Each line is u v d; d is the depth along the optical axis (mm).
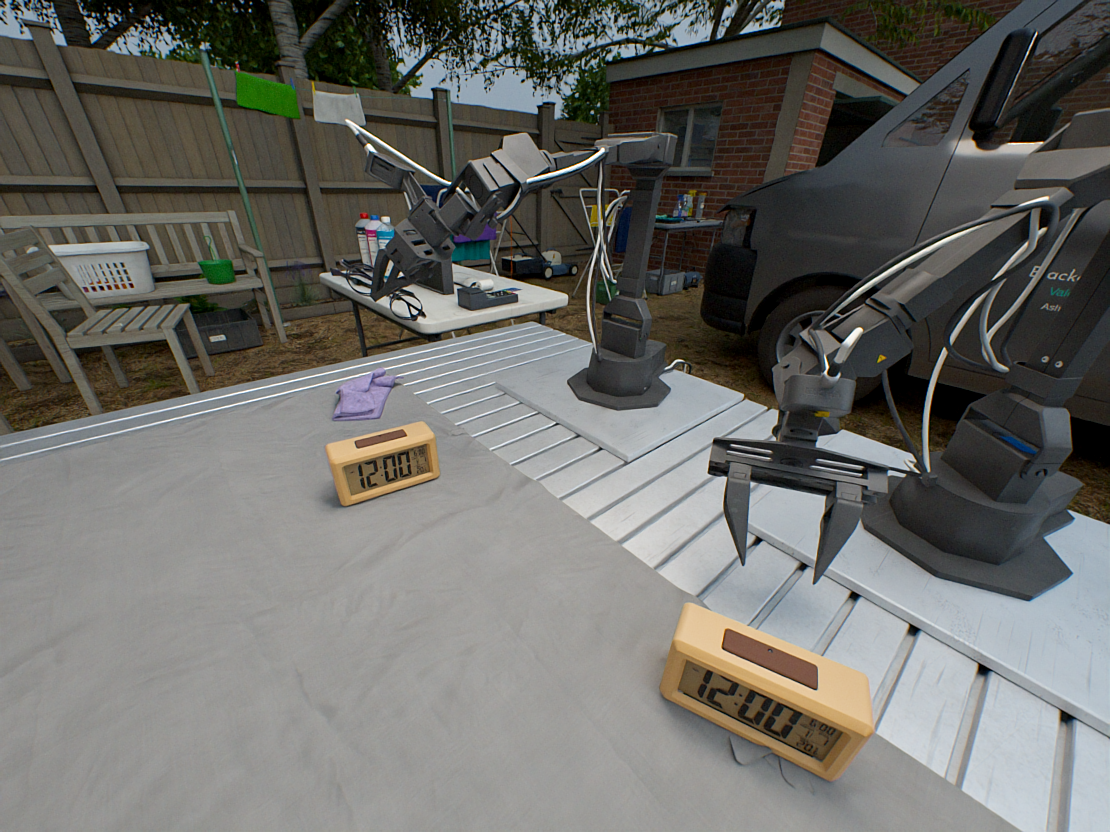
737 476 418
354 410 811
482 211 539
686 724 367
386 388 920
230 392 897
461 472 672
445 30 7381
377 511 589
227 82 3402
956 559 507
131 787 320
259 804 313
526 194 590
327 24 4985
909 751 354
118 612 446
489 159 535
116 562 502
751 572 513
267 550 524
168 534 543
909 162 1843
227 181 3606
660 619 450
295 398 878
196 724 358
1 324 3090
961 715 379
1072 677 396
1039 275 455
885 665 417
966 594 475
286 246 4073
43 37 2714
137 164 3249
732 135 5013
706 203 5479
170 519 566
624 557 528
